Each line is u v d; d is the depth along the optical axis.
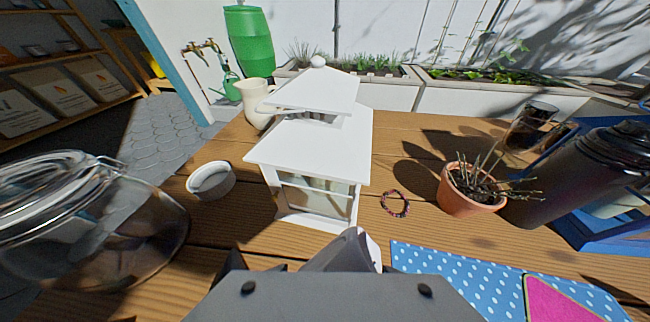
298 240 0.316
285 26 2.116
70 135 1.591
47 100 1.563
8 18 1.459
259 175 0.432
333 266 0.117
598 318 0.243
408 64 2.134
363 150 0.224
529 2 1.738
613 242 0.300
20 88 1.537
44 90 1.537
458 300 0.069
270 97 0.195
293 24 2.093
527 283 0.272
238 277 0.080
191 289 0.259
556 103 1.659
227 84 1.712
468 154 0.515
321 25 2.068
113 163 1.337
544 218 0.306
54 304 0.242
